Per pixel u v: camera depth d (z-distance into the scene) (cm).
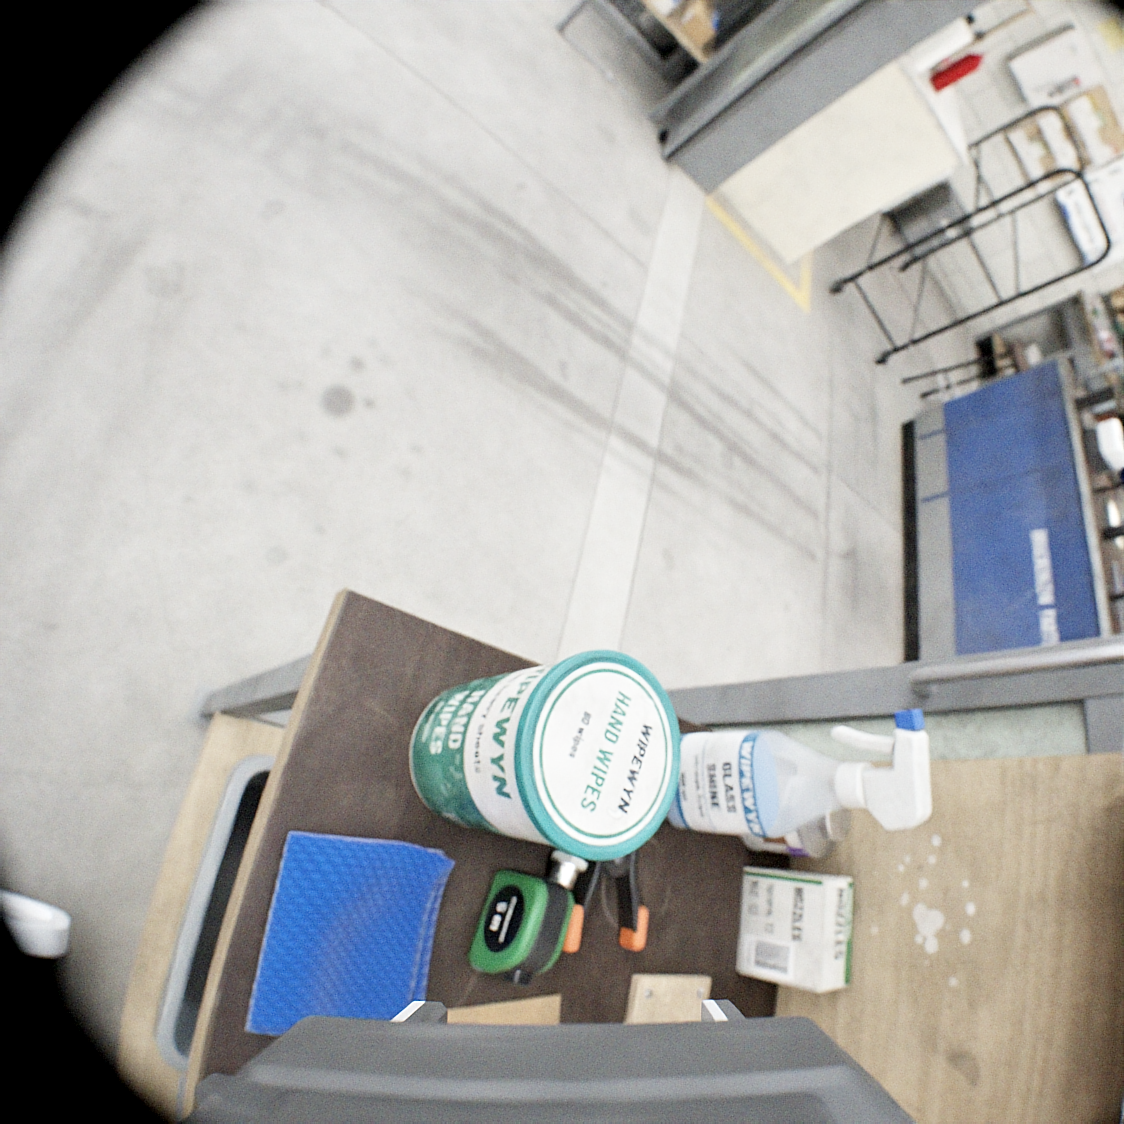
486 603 151.7
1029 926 54.9
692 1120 7.9
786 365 278.1
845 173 254.5
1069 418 276.6
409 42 167.7
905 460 346.8
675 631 194.9
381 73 159.1
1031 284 462.3
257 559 118.5
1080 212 399.7
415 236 157.9
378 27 160.8
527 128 194.9
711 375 236.4
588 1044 9.8
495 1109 8.0
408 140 161.6
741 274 267.9
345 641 46.0
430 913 45.4
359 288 144.3
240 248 125.9
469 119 178.4
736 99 216.5
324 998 38.4
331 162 144.4
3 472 90.5
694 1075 8.7
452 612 145.2
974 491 302.8
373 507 137.1
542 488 170.5
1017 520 280.9
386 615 48.5
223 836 72.8
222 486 116.3
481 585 151.8
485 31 190.5
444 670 50.9
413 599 139.3
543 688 37.1
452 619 144.8
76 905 86.2
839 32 196.2
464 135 175.8
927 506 318.8
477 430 159.9
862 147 242.9
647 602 189.1
